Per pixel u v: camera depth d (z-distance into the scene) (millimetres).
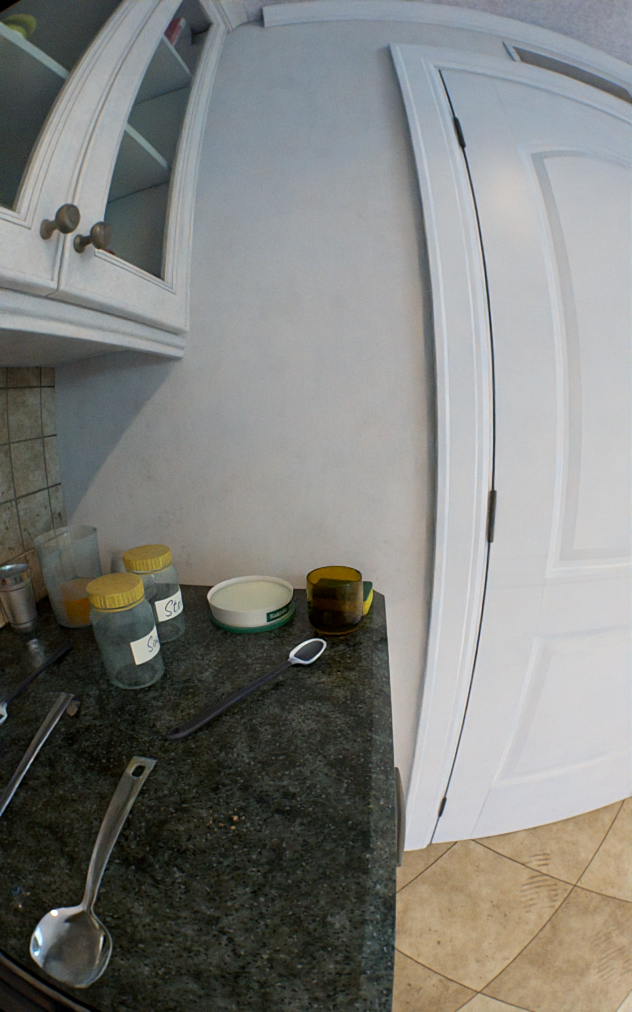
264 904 184
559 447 647
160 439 707
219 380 674
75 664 478
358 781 317
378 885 205
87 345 561
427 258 581
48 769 280
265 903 185
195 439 702
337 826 265
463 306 590
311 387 664
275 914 175
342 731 388
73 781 276
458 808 875
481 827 898
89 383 693
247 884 202
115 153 300
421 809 859
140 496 737
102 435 715
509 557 699
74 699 387
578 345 598
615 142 434
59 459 736
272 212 591
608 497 656
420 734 783
